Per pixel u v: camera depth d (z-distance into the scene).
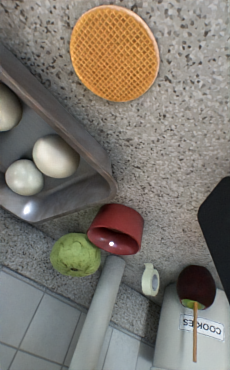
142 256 0.507
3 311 0.458
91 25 0.194
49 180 0.387
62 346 0.511
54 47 0.223
